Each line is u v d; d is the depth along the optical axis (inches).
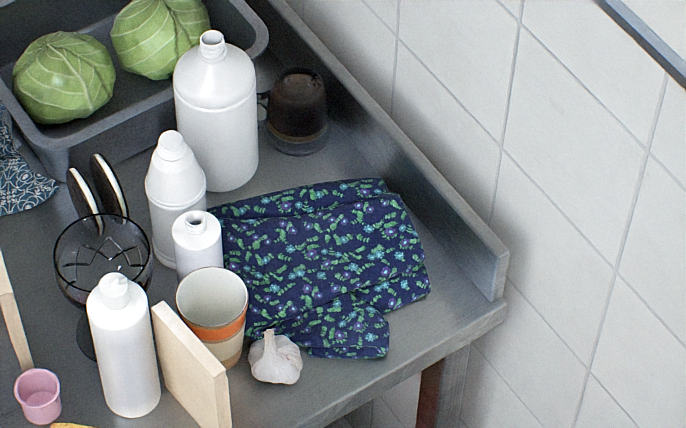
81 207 71.80
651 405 68.38
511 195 70.97
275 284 70.45
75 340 69.86
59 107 73.88
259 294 69.99
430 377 77.19
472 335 71.58
